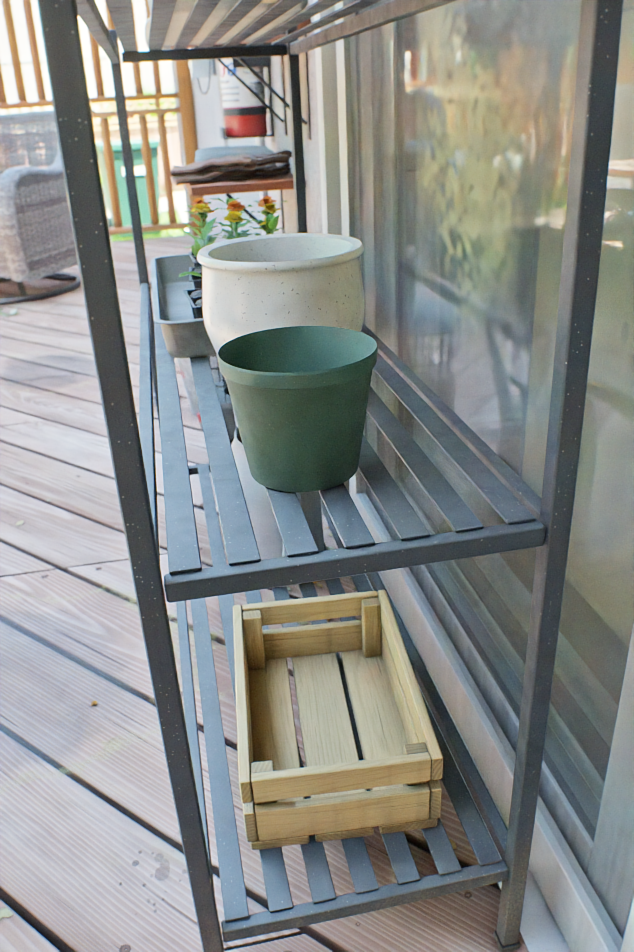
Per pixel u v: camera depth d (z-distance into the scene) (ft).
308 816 2.390
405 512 1.882
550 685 2.025
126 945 2.596
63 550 4.999
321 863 2.383
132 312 10.685
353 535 1.795
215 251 2.541
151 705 3.672
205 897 2.107
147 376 2.940
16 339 9.765
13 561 4.901
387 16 2.475
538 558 1.886
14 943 2.609
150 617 1.687
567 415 1.685
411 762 2.342
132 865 2.888
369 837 2.957
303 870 2.838
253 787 2.310
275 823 2.387
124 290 11.996
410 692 2.621
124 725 3.555
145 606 1.673
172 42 3.730
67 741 3.476
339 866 2.847
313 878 2.336
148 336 3.450
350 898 2.281
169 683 1.772
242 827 3.022
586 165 1.459
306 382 1.804
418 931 2.602
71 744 3.459
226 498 1.989
